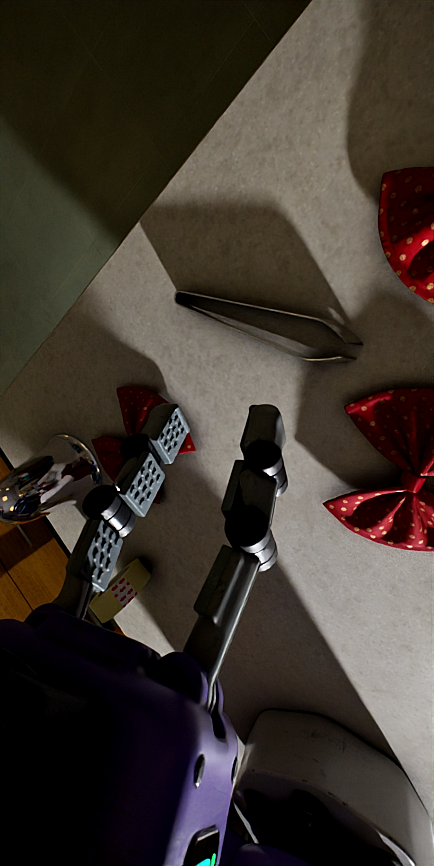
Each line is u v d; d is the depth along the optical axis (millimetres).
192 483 263
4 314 1593
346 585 228
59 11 1068
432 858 229
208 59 922
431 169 144
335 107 159
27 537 1650
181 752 55
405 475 179
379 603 221
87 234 1258
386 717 243
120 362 260
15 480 262
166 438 138
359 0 145
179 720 58
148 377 252
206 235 203
